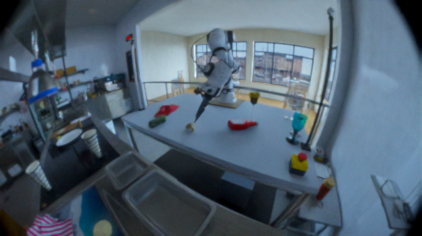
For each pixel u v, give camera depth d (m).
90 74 2.403
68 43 1.524
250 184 0.831
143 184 0.369
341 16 0.485
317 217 0.514
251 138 0.661
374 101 0.377
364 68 0.455
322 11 1.337
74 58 1.840
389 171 0.184
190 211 0.336
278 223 0.542
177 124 0.826
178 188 0.355
